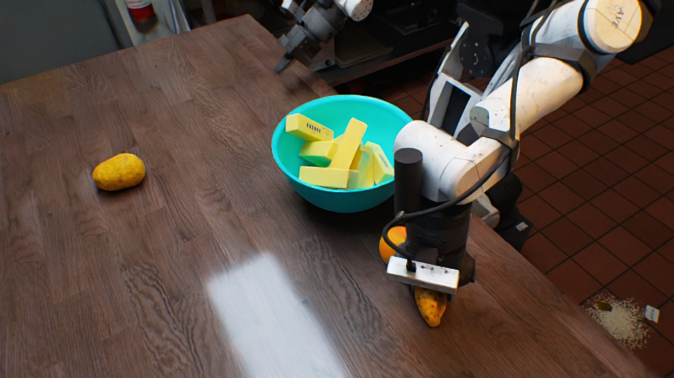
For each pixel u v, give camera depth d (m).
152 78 1.205
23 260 0.784
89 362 0.648
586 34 0.496
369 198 0.725
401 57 2.221
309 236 0.800
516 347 0.642
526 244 1.736
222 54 1.286
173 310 0.704
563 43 0.533
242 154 0.967
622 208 1.849
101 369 0.640
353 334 0.665
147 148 0.993
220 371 0.632
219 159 0.958
